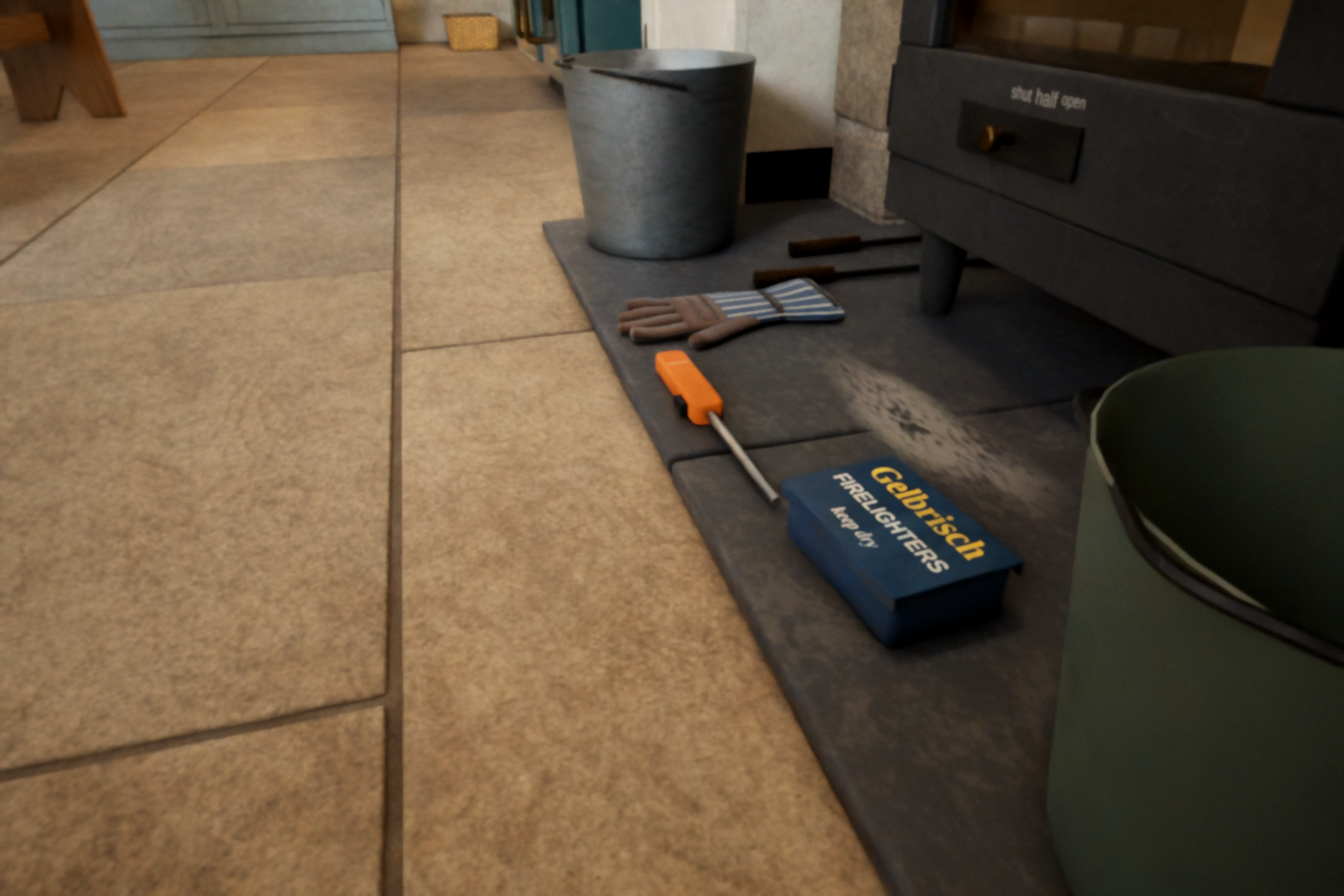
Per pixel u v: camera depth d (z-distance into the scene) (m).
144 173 1.768
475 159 1.853
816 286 0.996
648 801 0.440
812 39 1.324
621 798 0.442
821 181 1.636
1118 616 0.295
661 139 1.065
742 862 0.410
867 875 0.403
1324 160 0.463
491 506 0.678
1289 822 0.251
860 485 0.582
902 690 0.478
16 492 0.706
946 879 0.380
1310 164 0.471
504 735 0.478
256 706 0.500
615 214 1.137
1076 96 0.632
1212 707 0.261
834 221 1.315
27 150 1.999
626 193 1.112
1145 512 0.408
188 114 2.443
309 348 0.961
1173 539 0.422
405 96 2.717
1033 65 0.675
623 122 1.060
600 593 0.584
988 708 0.465
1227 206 0.524
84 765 0.468
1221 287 0.541
